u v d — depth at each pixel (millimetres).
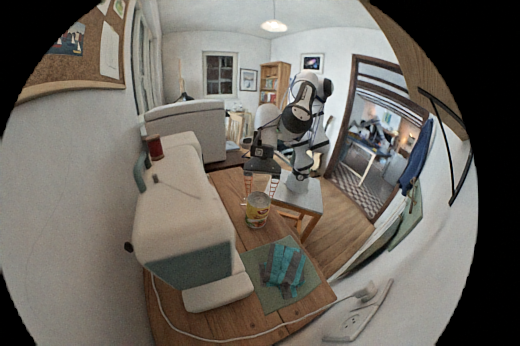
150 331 222
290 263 371
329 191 1873
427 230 87
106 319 116
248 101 2726
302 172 777
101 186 240
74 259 109
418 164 391
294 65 1636
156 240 117
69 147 117
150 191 162
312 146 647
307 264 376
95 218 199
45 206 65
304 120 332
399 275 108
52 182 82
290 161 2232
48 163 68
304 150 693
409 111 1420
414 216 182
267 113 412
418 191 256
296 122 342
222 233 131
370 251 424
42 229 54
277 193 855
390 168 2166
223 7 521
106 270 187
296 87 384
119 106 323
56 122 64
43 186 61
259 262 390
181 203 147
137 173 146
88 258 146
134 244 113
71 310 56
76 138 134
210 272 169
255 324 263
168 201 149
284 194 850
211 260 145
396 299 70
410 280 67
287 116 347
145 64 790
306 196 843
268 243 436
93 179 207
